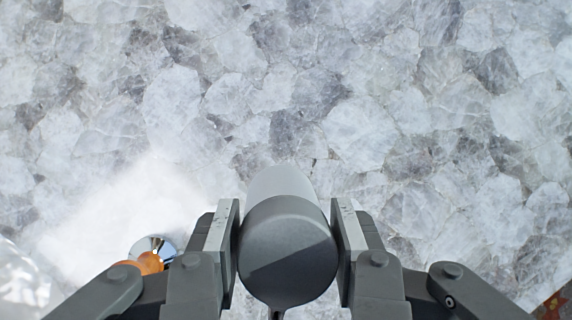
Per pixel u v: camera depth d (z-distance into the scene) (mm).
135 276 95
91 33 398
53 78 399
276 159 403
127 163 403
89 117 401
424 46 399
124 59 399
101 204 405
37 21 397
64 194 405
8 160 403
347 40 398
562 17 397
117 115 401
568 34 398
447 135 403
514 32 398
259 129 402
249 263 118
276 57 399
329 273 120
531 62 399
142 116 401
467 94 401
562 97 401
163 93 400
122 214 406
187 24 397
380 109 401
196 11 397
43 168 404
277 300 121
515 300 410
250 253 117
